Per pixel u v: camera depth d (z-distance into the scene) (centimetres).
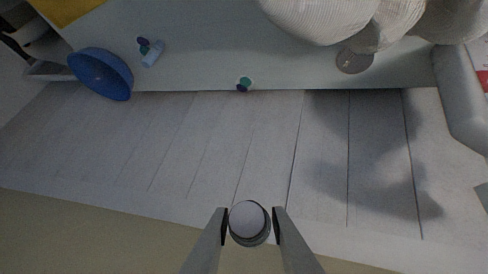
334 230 32.2
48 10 44.5
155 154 51.0
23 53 73.9
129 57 49.7
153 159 50.3
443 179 34.0
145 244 32.3
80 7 42.0
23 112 76.0
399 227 31.8
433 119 39.8
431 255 28.2
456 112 25.7
